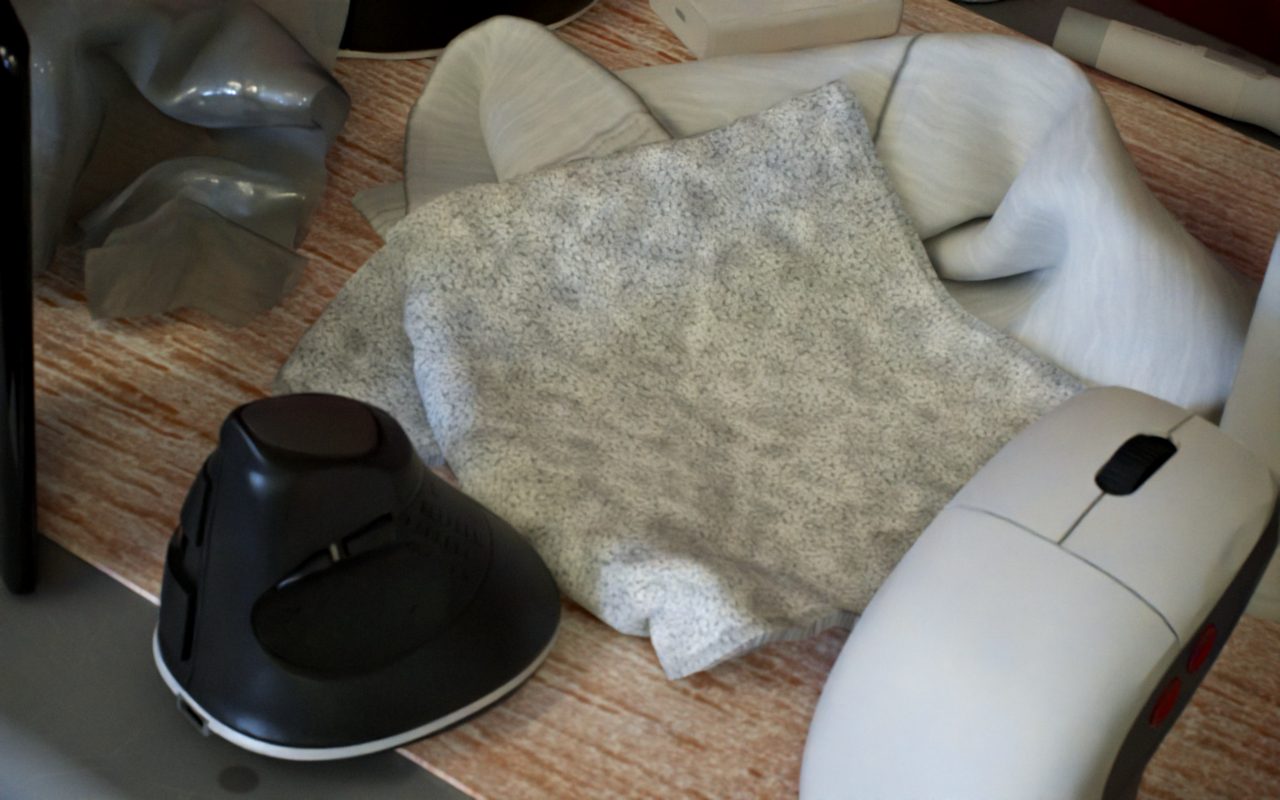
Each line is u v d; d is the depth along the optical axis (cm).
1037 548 69.1
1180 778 76.3
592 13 102.0
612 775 74.2
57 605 76.9
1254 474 71.4
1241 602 71.7
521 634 74.8
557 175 86.2
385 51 97.8
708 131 88.2
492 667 74.0
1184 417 72.4
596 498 79.1
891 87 90.6
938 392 87.0
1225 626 71.3
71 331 85.4
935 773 68.0
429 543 72.7
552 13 99.9
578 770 74.2
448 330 83.2
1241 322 86.6
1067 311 86.7
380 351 84.5
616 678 76.9
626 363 84.7
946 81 90.7
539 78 91.4
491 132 90.4
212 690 72.5
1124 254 85.7
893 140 90.4
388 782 73.4
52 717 73.8
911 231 89.5
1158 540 69.3
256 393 84.2
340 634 72.2
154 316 86.3
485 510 76.1
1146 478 70.8
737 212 87.8
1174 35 105.8
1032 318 87.8
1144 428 71.8
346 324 84.7
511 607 74.8
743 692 77.0
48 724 73.5
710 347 86.3
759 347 86.8
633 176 86.6
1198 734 77.6
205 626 72.1
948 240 90.5
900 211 89.5
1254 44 119.6
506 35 93.8
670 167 87.0
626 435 82.4
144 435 82.2
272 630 71.4
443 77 94.7
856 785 69.2
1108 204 86.0
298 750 72.1
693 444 83.5
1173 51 100.7
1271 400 78.8
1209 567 69.4
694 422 84.3
